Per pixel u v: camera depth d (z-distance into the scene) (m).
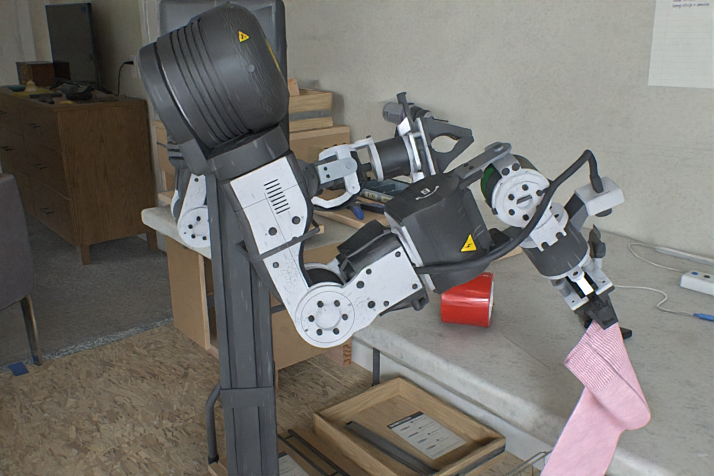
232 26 0.516
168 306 3.018
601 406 0.771
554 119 1.665
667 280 1.295
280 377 2.419
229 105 0.529
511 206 0.622
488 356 1.010
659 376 0.951
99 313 2.950
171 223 1.675
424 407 2.190
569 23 1.581
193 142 0.546
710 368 0.972
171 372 2.456
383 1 2.039
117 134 3.458
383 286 0.602
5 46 5.144
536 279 1.304
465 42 1.830
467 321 1.081
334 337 0.602
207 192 0.719
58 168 3.402
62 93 3.823
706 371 0.964
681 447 0.794
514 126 1.762
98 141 3.405
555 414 0.863
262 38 0.529
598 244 1.068
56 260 3.598
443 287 0.635
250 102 0.528
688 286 1.252
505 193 0.618
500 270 1.351
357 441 2.031
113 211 3.541
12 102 3.839
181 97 0.519
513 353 1.019
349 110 2.268
